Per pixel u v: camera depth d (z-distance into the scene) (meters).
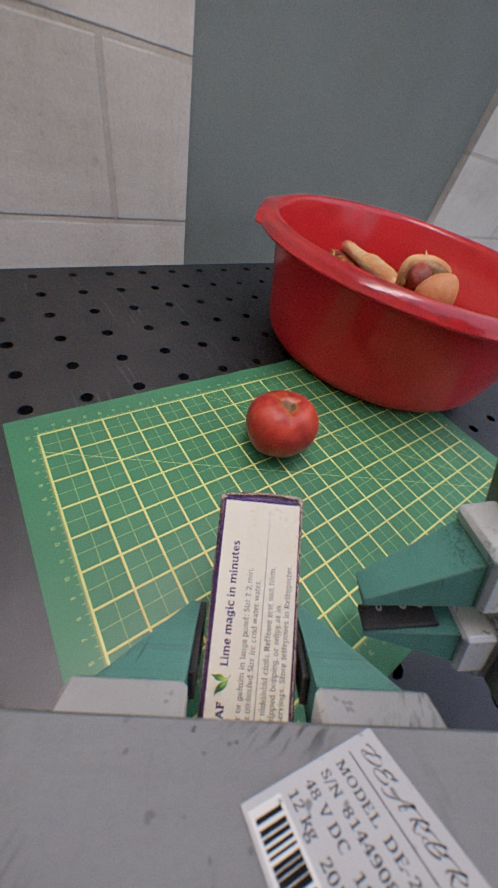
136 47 0.420
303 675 0.086
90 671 0.166
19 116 0.408
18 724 0.054
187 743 0.053
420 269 0.260
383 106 0.681
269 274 0.598
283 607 0.091
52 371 0.311
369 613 0.123
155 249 0.617
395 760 0.053
